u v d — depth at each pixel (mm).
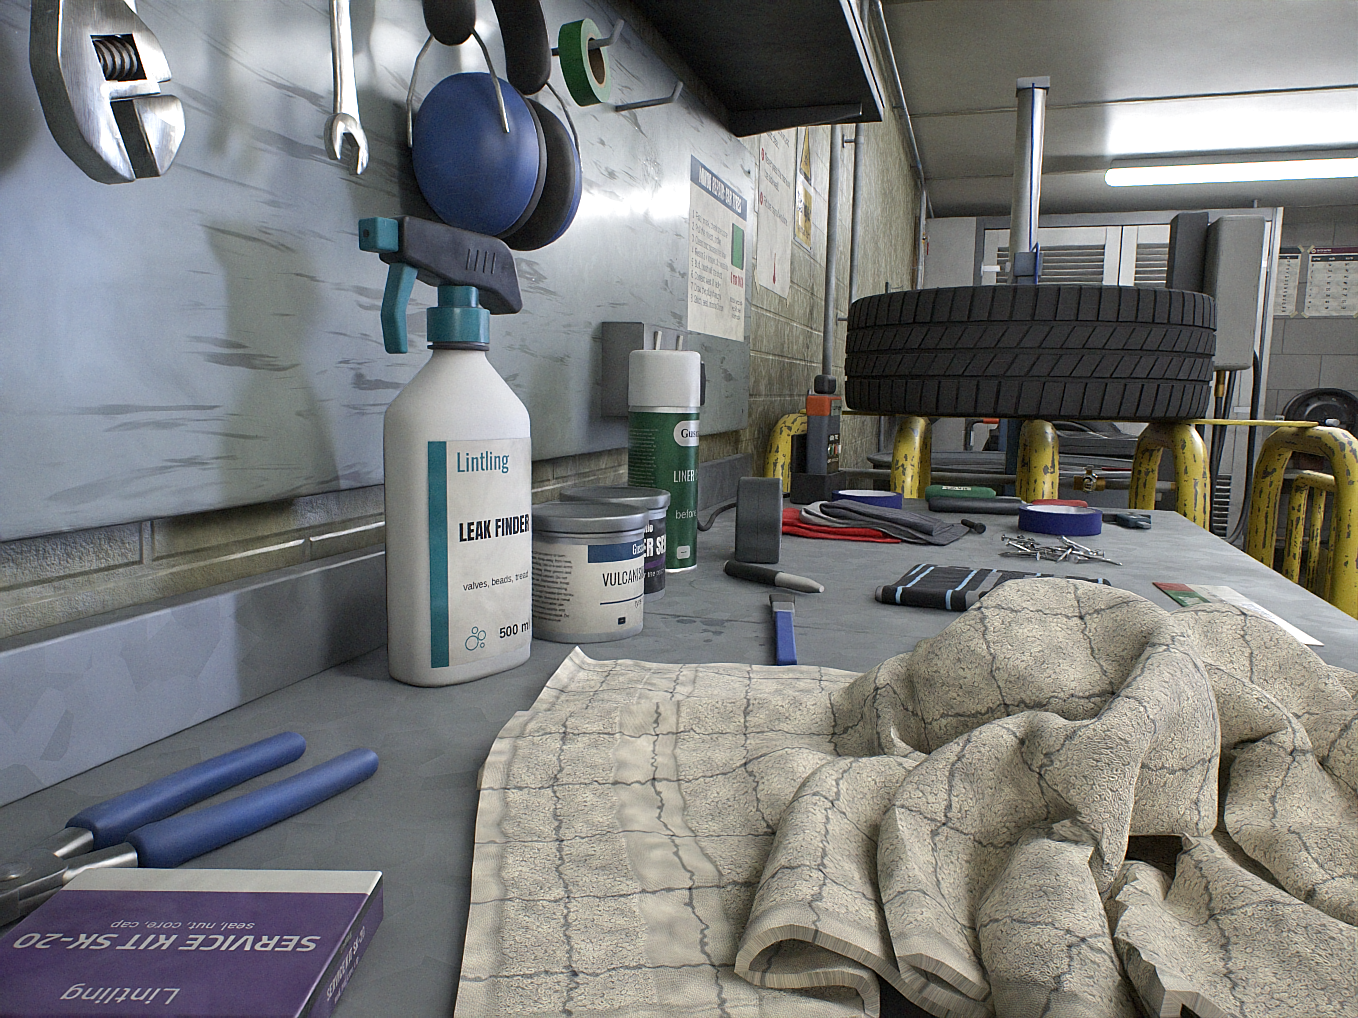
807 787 320
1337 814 316
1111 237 5509
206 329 454
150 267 422
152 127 365
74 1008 226
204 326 453
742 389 1492
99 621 410
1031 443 1587
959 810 300
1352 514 1410
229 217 464
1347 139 4121
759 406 1699
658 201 1065
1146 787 301
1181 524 1247
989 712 355
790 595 732
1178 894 282
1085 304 1438
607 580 614
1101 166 4689
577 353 874
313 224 522
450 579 514
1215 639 368
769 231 1695
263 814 347
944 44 3086
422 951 279
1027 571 896
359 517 605
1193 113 3786
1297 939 242
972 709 359
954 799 301
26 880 289
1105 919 251
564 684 512
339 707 487
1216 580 869
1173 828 308
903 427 1662
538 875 315
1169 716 290
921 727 380
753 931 259
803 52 1141
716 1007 249
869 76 1249
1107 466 3105
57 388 382
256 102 477
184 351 442
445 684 521
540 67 668
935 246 5793
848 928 256
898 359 1581
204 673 459
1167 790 302
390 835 350
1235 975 239
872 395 1647
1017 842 293
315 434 533
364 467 578
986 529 1168
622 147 952
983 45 3089
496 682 532
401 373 609
